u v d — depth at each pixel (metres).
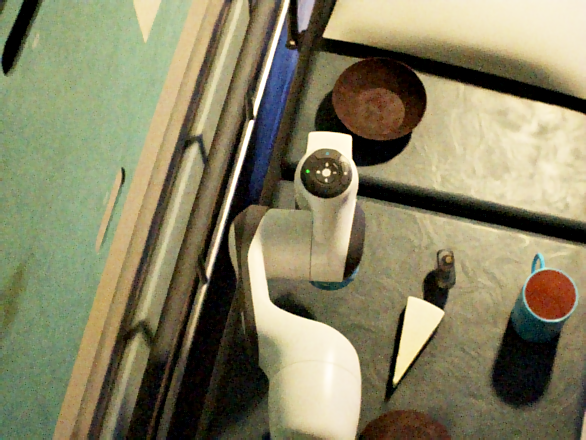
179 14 1.513
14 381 1.143
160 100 1.677
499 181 1.983
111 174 1.354
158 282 1.813
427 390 1.829
